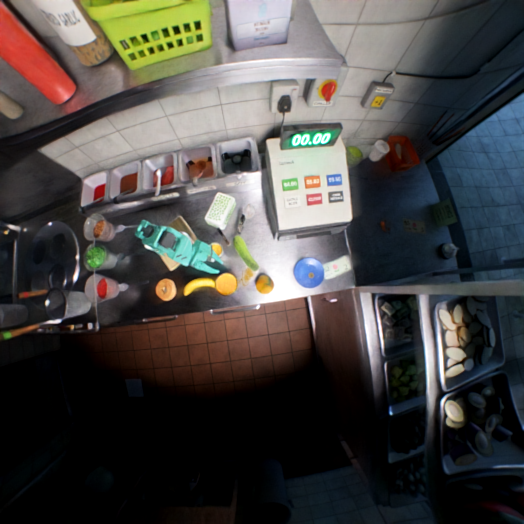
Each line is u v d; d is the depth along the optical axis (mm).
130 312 647
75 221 697
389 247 661
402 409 547
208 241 673
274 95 434
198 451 1349
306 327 1464
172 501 1107
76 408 1390
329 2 246
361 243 664
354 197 686
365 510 892
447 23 288
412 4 260
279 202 541
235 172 589
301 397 1398
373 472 560
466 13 283
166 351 1457
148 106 426
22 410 1010
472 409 310
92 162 564
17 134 210
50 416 1186
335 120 579
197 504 1009
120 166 603
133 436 1364
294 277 653
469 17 288
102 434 1361
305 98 455
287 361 1435
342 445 856
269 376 1423
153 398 1410
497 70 378
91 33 191
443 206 629
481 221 1550
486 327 333
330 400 1163
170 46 208
